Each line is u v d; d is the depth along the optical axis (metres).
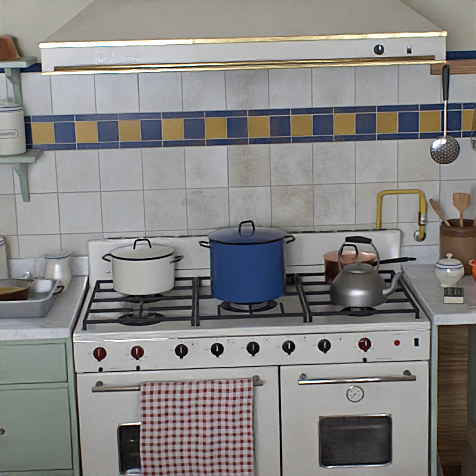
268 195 4.181
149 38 3.498
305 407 3.687
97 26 3.515
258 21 3.530
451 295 3.730
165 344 3.625
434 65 4.082
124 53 3.499
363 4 3.562
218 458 3.641
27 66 3.827
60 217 4.173
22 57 3.985
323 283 4.031
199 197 4.174
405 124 4.141
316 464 3.731
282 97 4.105
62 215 4.171
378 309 3.817
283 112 4.117
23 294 3.752
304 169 4.165
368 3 3.563
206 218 4.192
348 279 3.722
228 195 4.178
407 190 4.154
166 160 4.140
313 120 4.127
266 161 4.153
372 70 4.095
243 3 3.559
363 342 3.629
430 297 3.802
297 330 3.630
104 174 4.144
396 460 3.737
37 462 3.698
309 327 3.629
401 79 4.105
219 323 3.710
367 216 4.210
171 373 3.647
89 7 3.546
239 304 3.855
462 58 4.091
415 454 3.735
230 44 3.504
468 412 4.339
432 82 4.112
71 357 3.625
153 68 3.512
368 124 4.137
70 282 4.109
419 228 4.190
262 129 4.127
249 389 3.592
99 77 4.068
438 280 4.006
